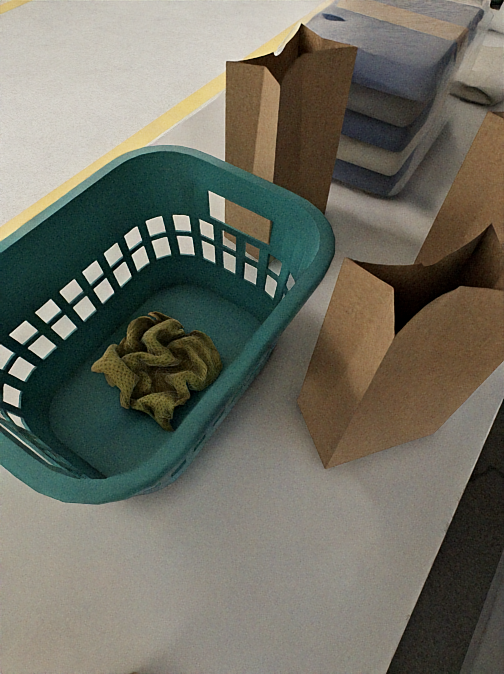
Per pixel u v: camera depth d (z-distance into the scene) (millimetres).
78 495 338
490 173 517
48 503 525
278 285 605
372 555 504
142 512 522
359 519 524
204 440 531
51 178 1202
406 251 755
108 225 571
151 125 1341
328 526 519
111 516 519
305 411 577
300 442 572
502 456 822
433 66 664
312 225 509
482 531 751
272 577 490
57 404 585
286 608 474
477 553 733
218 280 674
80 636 457
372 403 436
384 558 502
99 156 1256
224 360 627
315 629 465
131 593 478
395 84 671
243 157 622
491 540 744
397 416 501
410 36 703
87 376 608
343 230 778
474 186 539
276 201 533
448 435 582
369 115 724
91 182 528
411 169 872
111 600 474
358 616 472
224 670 445
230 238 753
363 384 399
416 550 508
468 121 964
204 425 372
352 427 464
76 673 441
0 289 482
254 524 518
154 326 612
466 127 952
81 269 563
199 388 593
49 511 520
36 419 550
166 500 530
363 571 495
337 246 757
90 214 541
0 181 1190
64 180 1199
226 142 616
